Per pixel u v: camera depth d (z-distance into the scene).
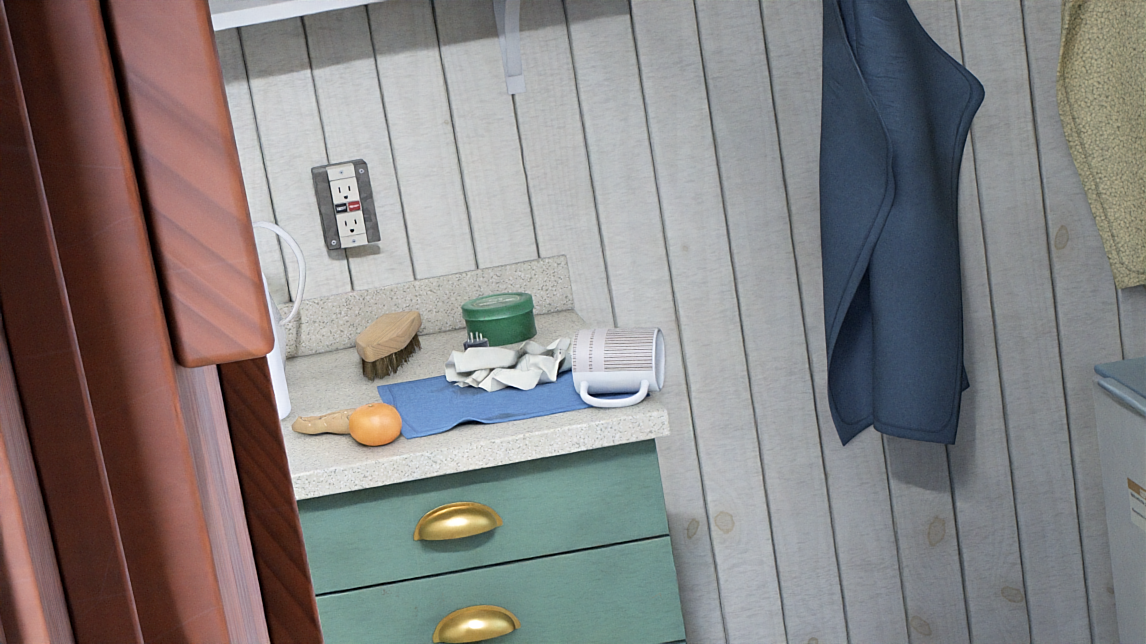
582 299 4.217
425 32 4.091
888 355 4.109
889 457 4.307
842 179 4.082
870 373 4.264
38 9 0.553
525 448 3.625
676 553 4.342
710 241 4.197
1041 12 4.111
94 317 0.572
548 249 4.193
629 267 4.205
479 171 4.155
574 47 4.106
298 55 4.095
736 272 4.214
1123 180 4.144
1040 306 4.243
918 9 4.104
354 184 4.104
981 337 4.255
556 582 3.714
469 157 4.148
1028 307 4.243
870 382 4.268
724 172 4.166
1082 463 4.319
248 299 0.586
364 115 4.124
